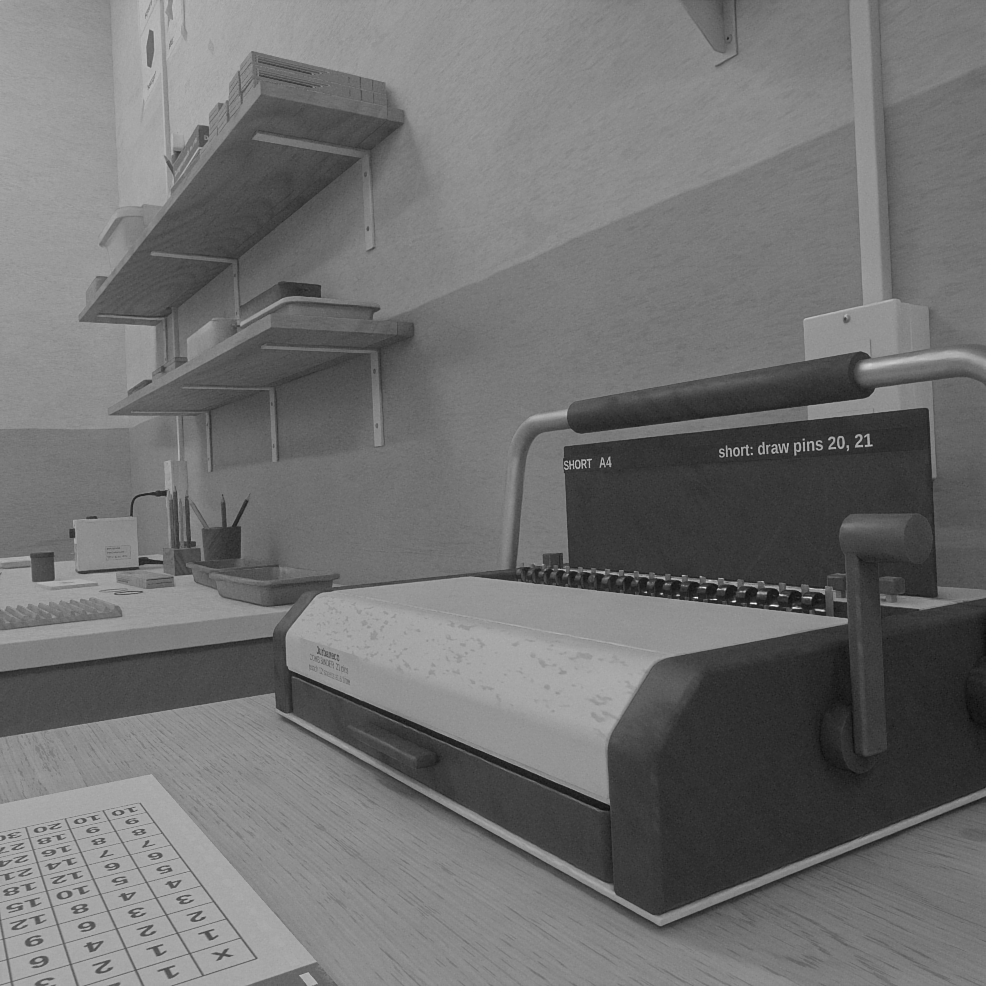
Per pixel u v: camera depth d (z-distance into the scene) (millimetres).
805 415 687
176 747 550
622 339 862
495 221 1042
